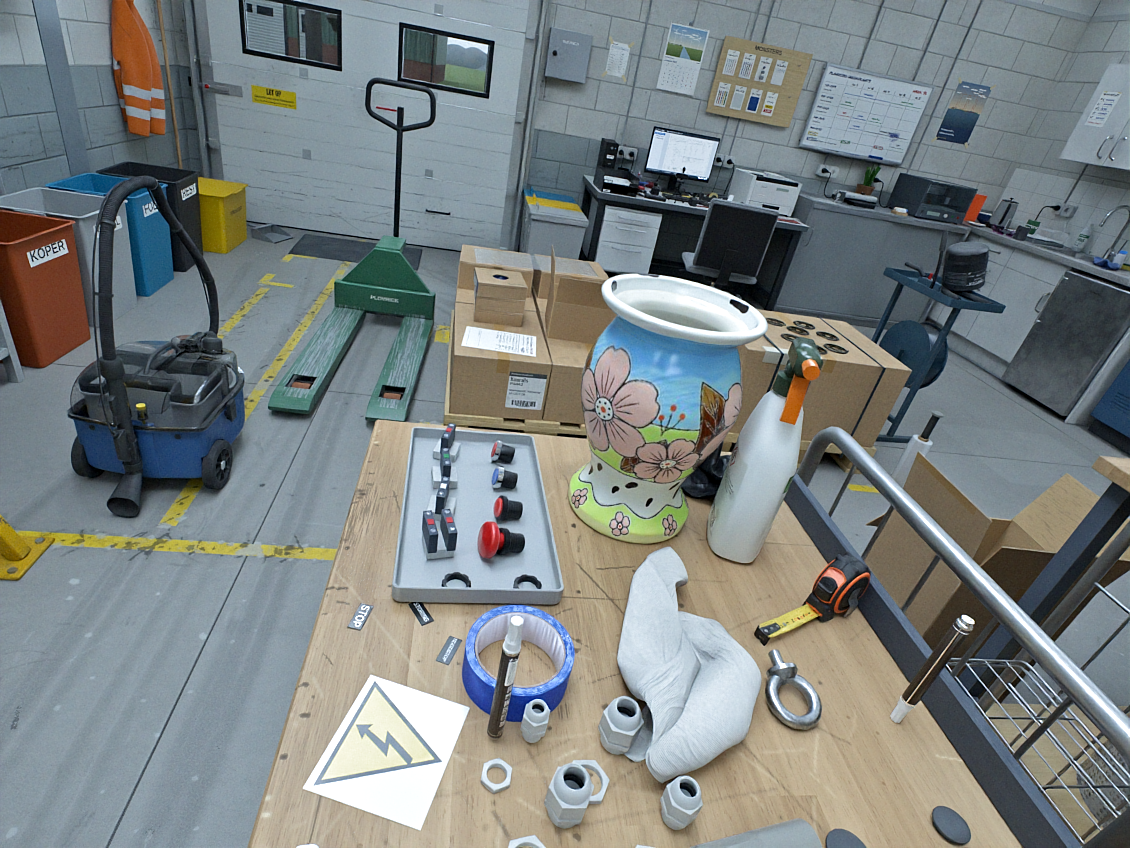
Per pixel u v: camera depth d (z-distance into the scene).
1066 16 4.543
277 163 4.503
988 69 4.686
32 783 1.190
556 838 0.429
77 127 3.176
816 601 0.661
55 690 1.354
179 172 3.617
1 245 2.185
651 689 0.482
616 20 4.287
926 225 4.667
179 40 4.107
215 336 2.244
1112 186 4.301
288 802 0.420
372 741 0.465
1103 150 4.068
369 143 4.492
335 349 2.865
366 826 0.415
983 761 0.519
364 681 0.509
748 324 0.658
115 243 2.839
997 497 2.885
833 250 4.708
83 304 2.642
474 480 0.773
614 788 0.466
